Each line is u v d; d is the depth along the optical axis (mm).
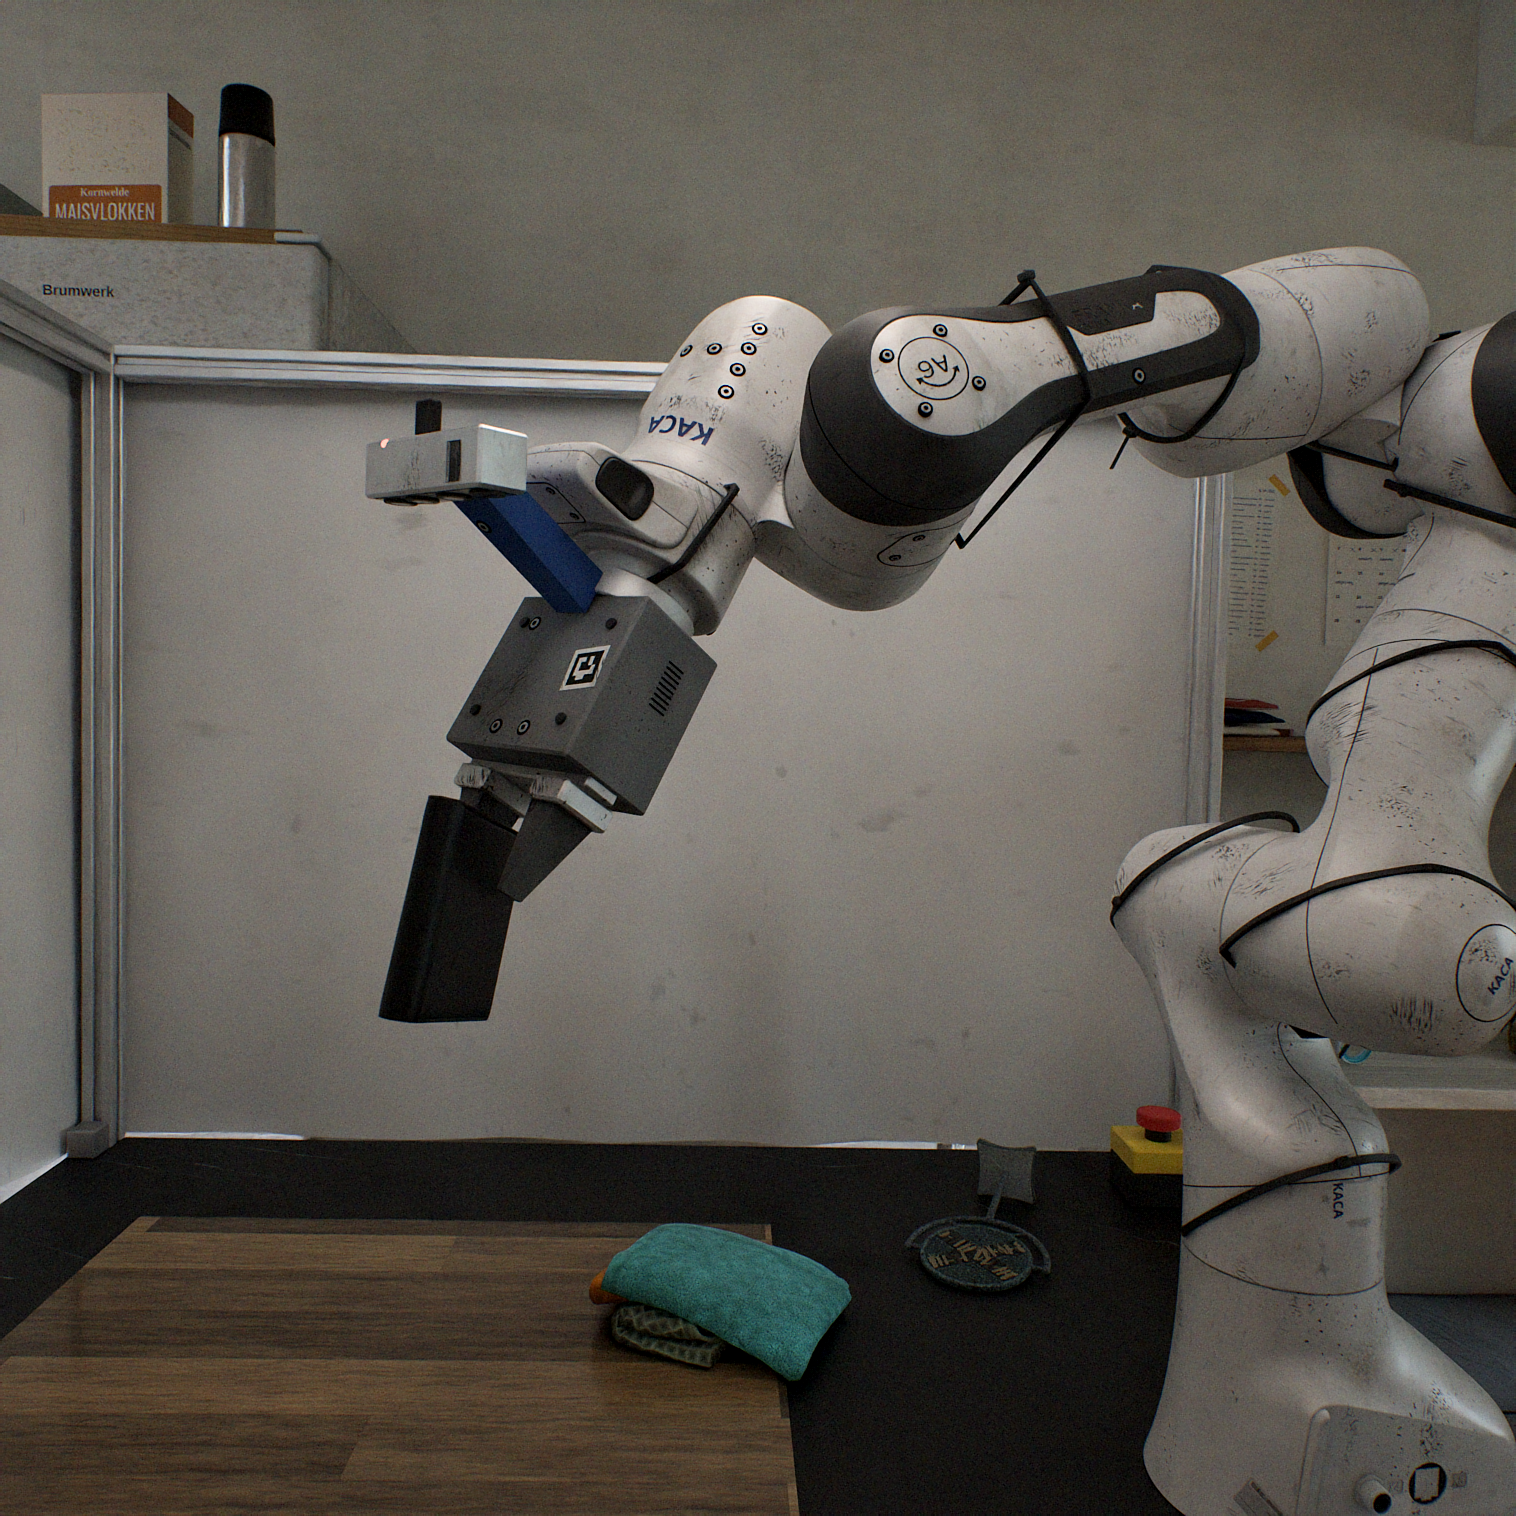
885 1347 874
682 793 1257
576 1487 706
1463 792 672
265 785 1246
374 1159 1200
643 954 1258
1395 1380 676
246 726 1243
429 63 2184
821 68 2198
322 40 2178
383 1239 1019
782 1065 1265
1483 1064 1707
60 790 1176
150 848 1245
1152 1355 872
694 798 1259
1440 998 595
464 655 1241
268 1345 850
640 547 588
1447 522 738
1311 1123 681
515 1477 713
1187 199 2221
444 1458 729
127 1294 916
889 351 538
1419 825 647
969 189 2213
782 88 2198
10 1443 733
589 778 555
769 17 2192
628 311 2211
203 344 1559
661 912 1259
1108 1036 1280
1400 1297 2254
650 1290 851
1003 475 1248
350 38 2179
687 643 590
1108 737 1265
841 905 1267
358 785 1239
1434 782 669
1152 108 2212
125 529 1211
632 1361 841
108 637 1190
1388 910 610
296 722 1240
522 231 2200
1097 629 1260
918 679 1261
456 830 496
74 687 1201
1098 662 1261
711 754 1258
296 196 2190
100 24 2169
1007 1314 926
